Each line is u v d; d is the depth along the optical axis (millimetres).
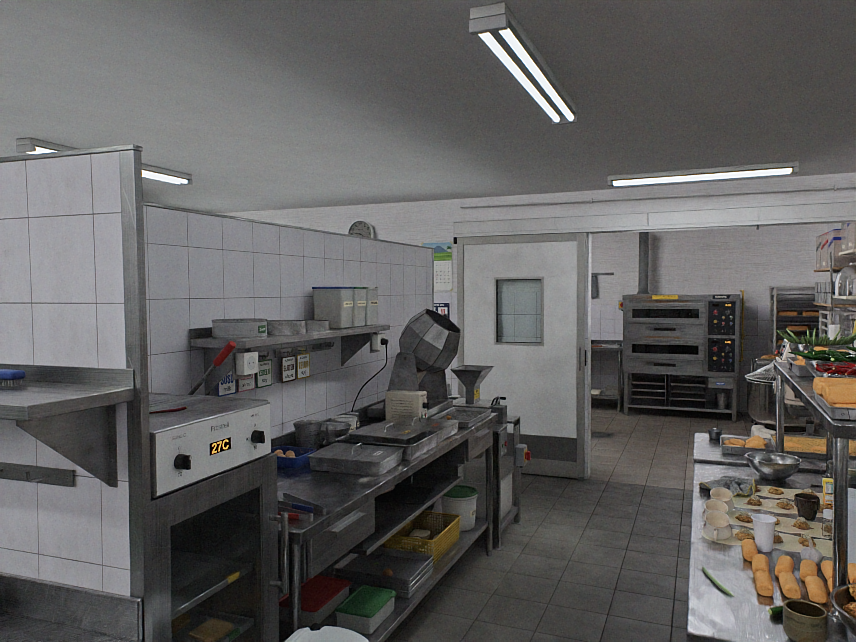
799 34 2267
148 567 1521
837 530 1676
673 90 2861
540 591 3649
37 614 1614
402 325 4441
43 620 1609
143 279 1493
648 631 3232
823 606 1739
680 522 4724
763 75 2686
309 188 5449
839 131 3668
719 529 2174
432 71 2578
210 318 2710
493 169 4646
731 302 8161
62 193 1549
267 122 3338
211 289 2714
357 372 3867
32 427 1358
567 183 5282
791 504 2487
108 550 1548
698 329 8314
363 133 3571
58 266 1565
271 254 3085
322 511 2260
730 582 1872
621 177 4896
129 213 1477
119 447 1522
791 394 4836
